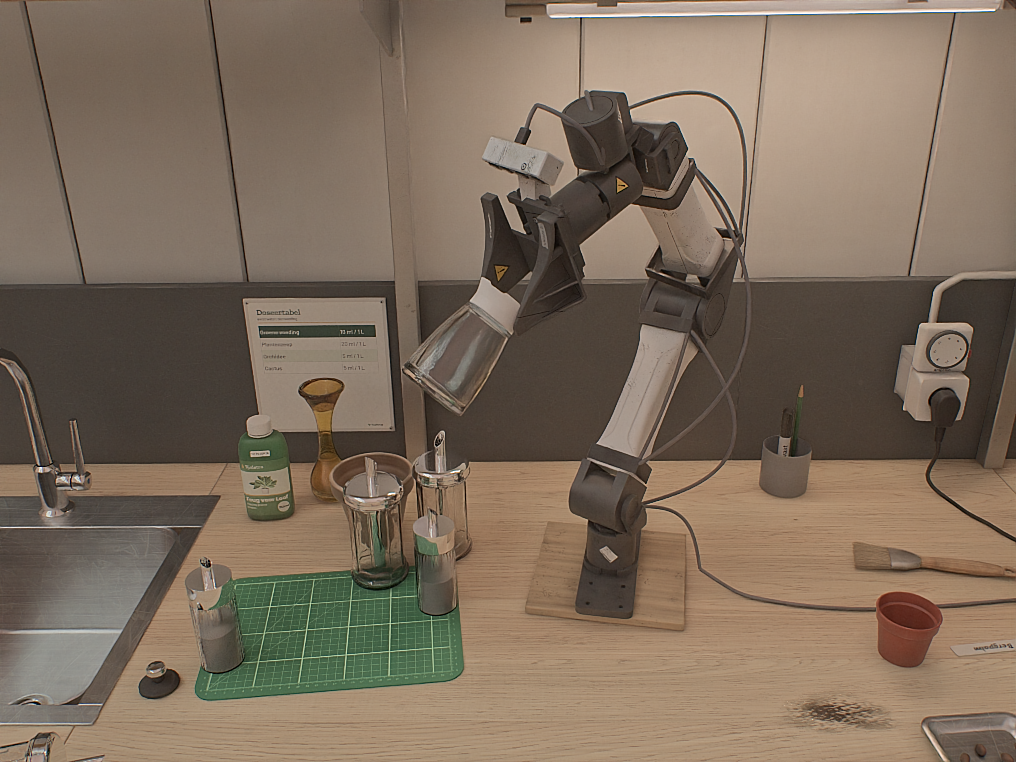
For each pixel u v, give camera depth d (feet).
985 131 4.240
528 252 3.163
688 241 3.587
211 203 4.430
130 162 4.353
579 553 4.025
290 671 3.427
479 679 3.385
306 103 4.231
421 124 4.261
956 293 4.427
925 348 4.298
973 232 4.437
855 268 4.521
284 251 4.526
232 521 4.369
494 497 4.531
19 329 4.573
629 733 3.139
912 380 4.408
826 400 4.673
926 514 4.338
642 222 4.440
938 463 4.770
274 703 3.290
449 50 4.125
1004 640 3.531
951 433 4.741
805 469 4.440
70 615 4.511
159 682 3.352
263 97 4.222
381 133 4.282
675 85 4.175
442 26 4.083
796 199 4.383
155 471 4.811
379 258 4.534
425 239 4.489
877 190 4.360
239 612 3.743
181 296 4.489
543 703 3.271
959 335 4.246
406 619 3.689
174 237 4.502
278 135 4.293
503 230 3.105
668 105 4.212
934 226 4.428
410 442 4.696
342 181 4.378
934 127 4.259
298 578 3.945
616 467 3.647
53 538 4.352
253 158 4.339
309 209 4.436
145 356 4.624
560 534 4.160
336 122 4.264
